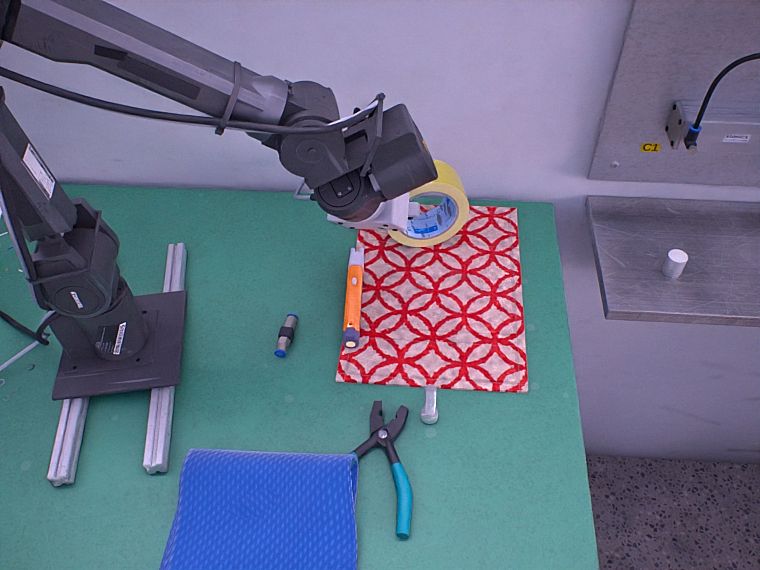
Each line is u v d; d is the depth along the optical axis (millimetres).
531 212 918
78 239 645
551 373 739
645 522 1423
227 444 690
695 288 818
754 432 1397
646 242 874
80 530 631
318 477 627
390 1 753
